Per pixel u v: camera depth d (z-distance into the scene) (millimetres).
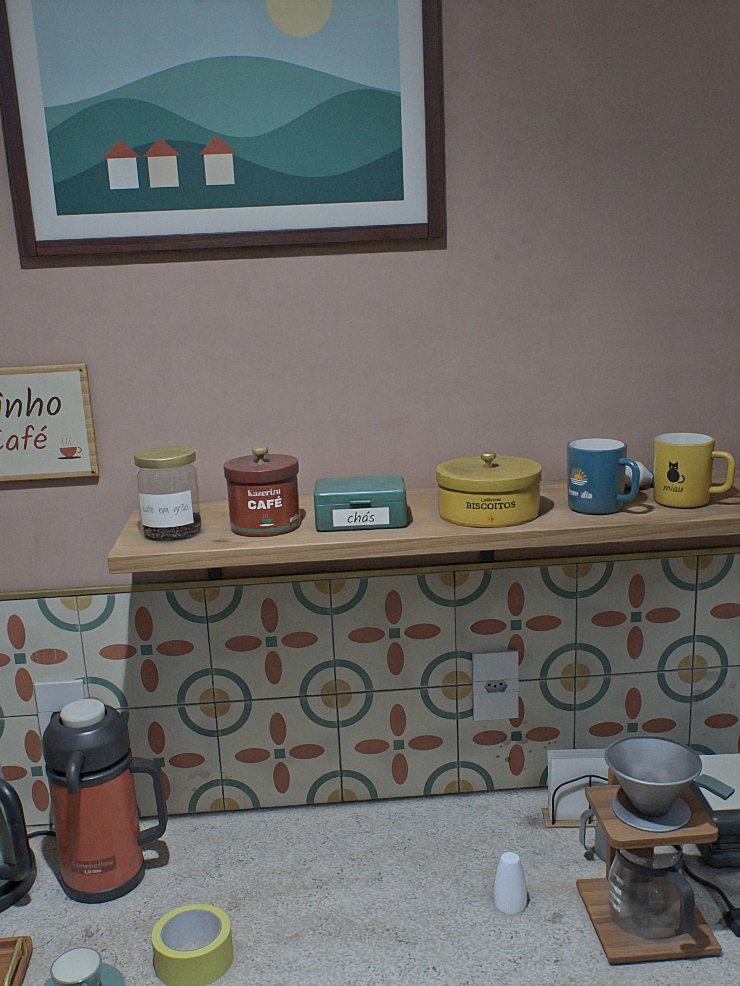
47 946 1356
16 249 1404
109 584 1543
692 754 1294
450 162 1412
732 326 1502
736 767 1537
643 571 1586
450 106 1393
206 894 1447
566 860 1487
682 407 1530
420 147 1392
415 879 1460
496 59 1380
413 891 1434
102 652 1561
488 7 1362
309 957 1314
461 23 1365
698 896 1396
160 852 1550
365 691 1613
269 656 1582
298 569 1557
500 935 1338
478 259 1450
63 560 1528
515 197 1431
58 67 1334
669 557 1585
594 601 1594
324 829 1590
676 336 1500
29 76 1334
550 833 1554
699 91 1410
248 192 1392
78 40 1327
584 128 1412
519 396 1508
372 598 1568
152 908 1423
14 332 1433
